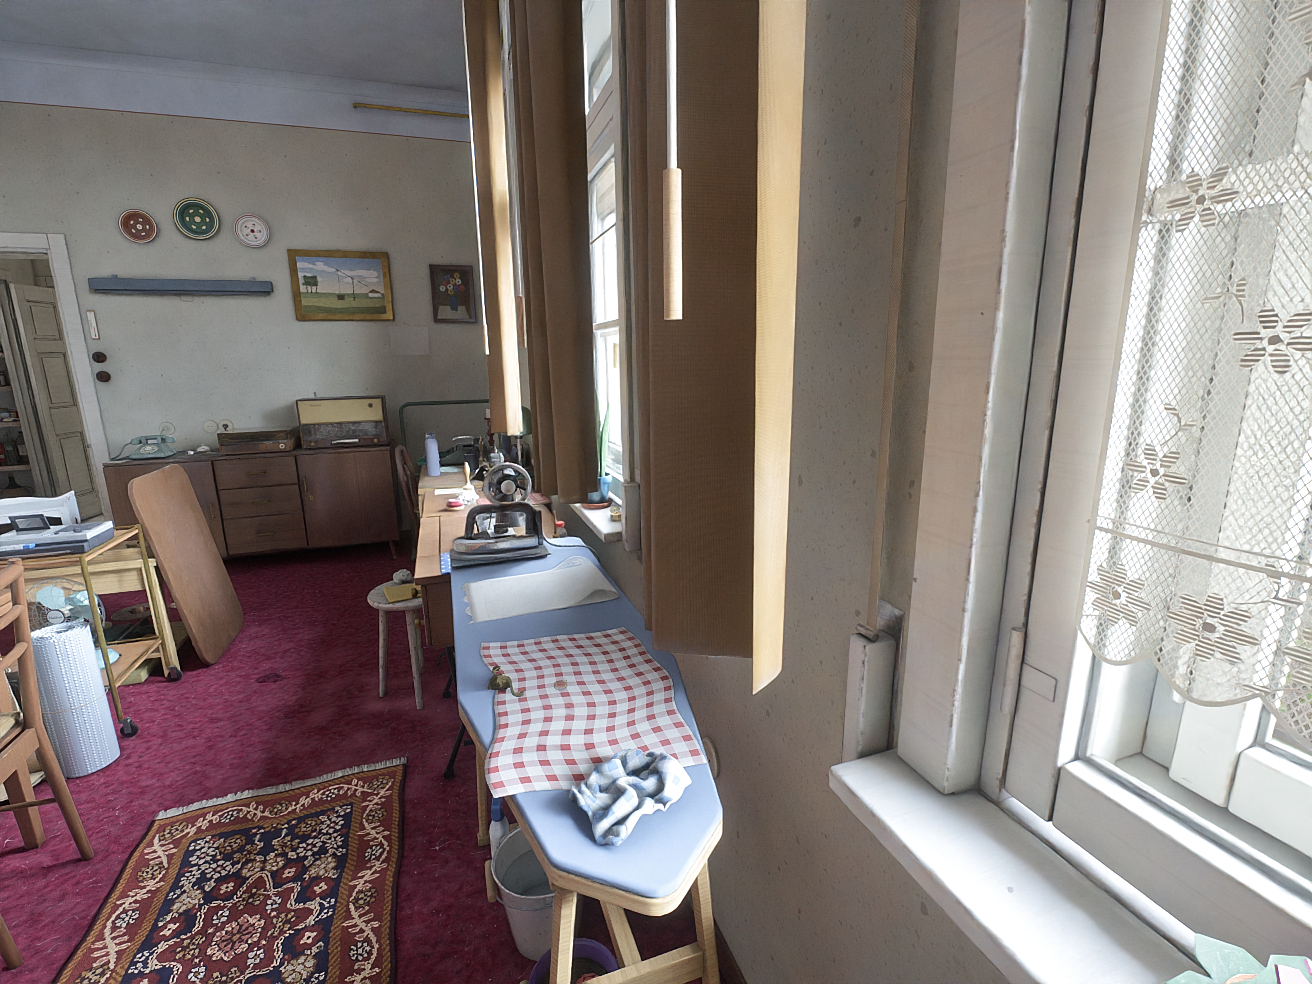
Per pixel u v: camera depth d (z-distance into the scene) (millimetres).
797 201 525
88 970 1313
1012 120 492
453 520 2200
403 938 1401
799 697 919
